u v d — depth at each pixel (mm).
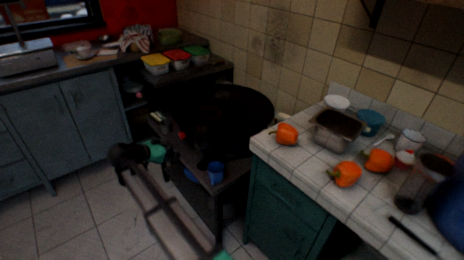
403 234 611
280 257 1137
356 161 841
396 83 949
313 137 905
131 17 1910
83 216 1548
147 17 1992
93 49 1612
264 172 985
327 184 750
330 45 1119
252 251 1412
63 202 1628
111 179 1822
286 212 963
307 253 950
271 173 948
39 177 1528
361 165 825
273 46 1400
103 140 1708
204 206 1477
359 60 1036
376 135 973
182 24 2133
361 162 837
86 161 1698
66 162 1601
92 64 1395
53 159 1531
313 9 1118
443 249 577
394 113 972
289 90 1428
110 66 1494
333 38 1094
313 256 925
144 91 1921
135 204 1649
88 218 1539
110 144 1761
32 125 1354
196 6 1862
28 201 1616
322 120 950
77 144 1594
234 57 1724
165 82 1449
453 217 573
